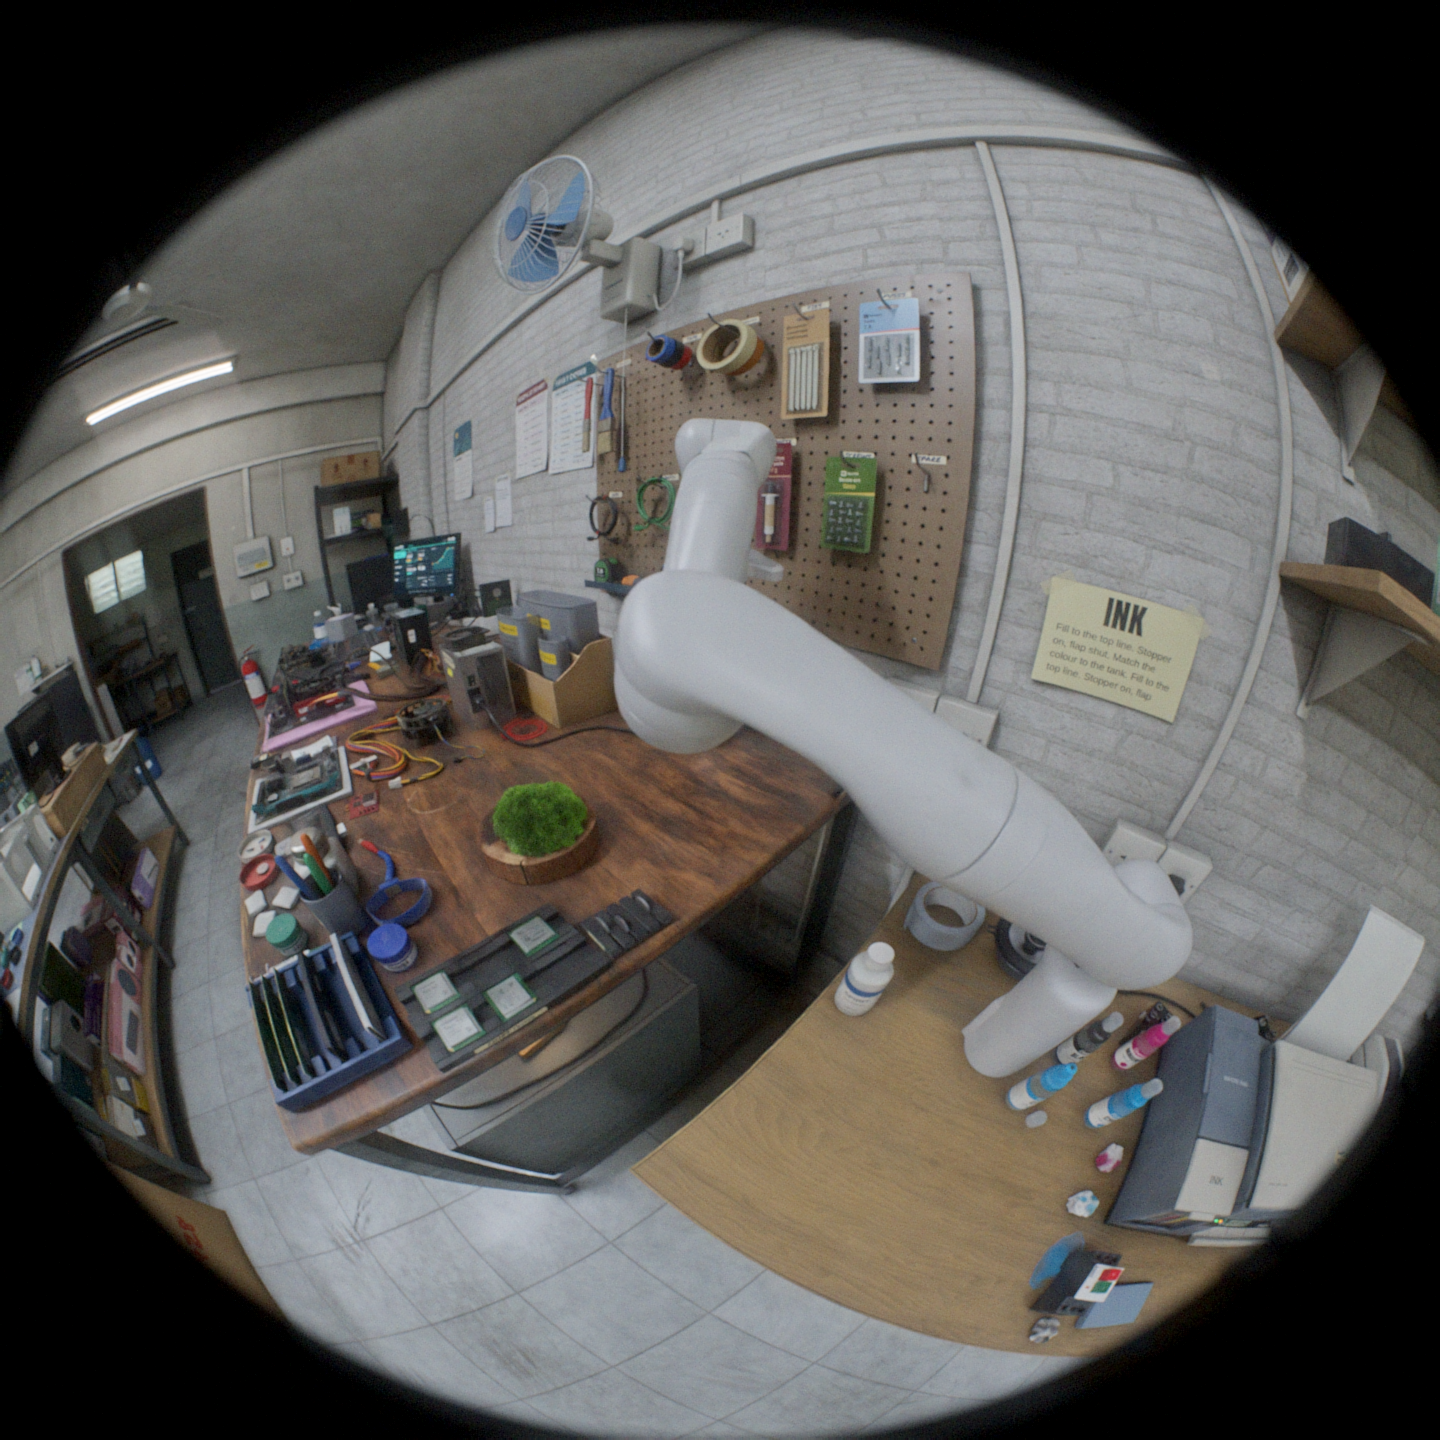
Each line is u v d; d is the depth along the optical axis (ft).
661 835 1.721
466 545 5.208
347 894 1.094
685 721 0.790
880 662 2.120
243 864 1.247
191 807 5.214
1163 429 0.828
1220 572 0.909
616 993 2.094
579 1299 1.033
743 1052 3.335
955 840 0.705
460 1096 1.404
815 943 3.064
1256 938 0.996
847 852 2.610
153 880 2.851
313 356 4.481
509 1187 1.296
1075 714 1.547
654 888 1.471
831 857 2.594
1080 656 1.443
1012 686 1.710
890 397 1.447
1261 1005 0.908
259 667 7.500
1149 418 0.846
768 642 0.717
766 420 1.868
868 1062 1.335
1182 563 1.015
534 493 3.615
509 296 2.733
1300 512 0.530
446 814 1.752
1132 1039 1.031
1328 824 0.691
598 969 1.130
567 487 3.246
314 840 1.140
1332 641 0.563
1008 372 1.125
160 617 7.902
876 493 1.708
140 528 5.688
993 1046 1.160
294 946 0.957
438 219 2.020
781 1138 1.074
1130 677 1.319
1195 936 1.277
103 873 2.329
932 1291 0.412
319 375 5.241
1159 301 0.486
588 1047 1.784
